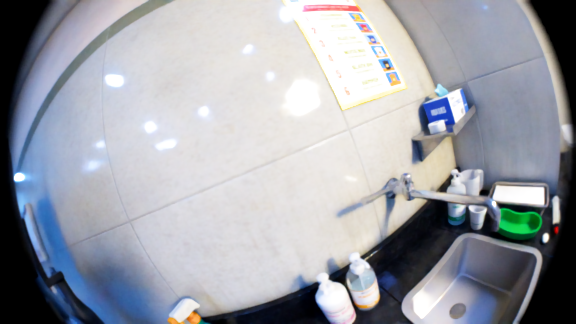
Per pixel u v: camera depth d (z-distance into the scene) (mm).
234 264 318
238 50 339
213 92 326
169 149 302
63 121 199
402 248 389
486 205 138
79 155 228
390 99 419
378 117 405
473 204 167
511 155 221
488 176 337
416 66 463
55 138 183
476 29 196
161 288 269
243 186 332
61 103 190
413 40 469
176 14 303
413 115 438
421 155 429
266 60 351
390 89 419
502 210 201
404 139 423
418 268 309
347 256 373
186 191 307
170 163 302
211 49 326
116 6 240
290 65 362
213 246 312
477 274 199
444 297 238
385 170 403
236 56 338
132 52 276
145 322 227
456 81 379
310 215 357
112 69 261
